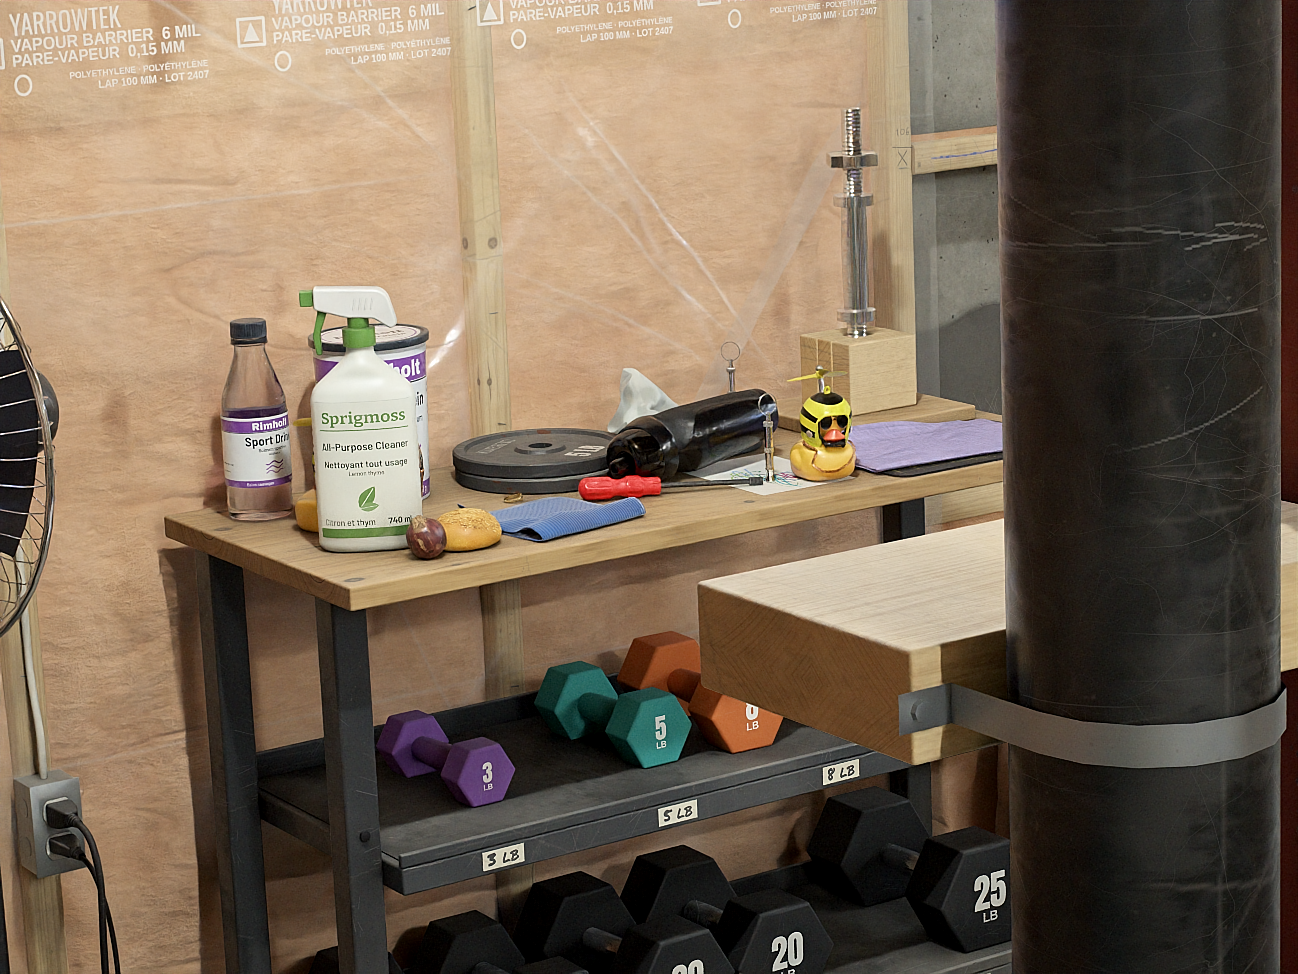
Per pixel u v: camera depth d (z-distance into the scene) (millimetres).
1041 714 1026
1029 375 1006
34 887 3541
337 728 3263
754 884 4015
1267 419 1006
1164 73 964
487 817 3427
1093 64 968
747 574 1164
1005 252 1012
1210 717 1011
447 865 3310
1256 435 1001
